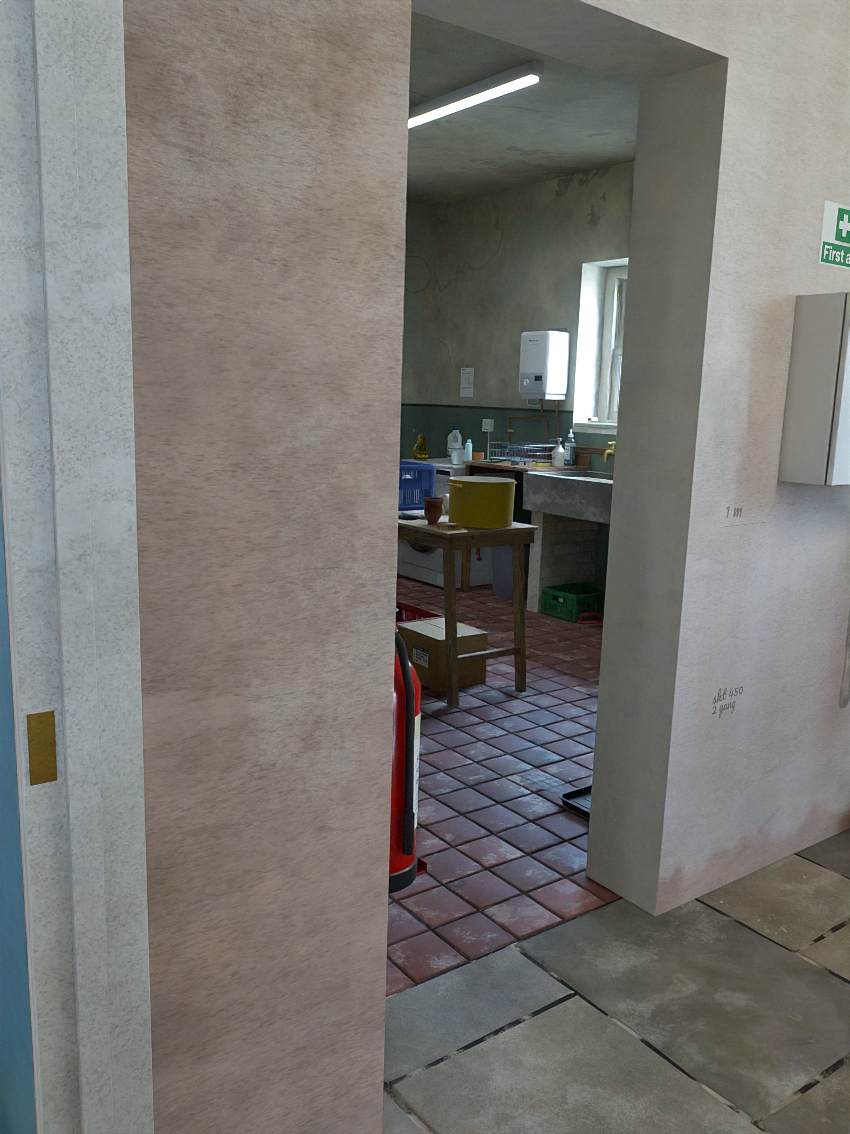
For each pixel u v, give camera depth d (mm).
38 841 1017
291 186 1096
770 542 2437
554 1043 1934
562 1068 1862
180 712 1127
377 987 1393
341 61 1106
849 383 2257
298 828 1259
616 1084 1822
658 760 2367
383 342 1207
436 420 7265
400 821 1518
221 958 1222
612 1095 1793
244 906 1229
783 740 2642
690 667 2325
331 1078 1370
